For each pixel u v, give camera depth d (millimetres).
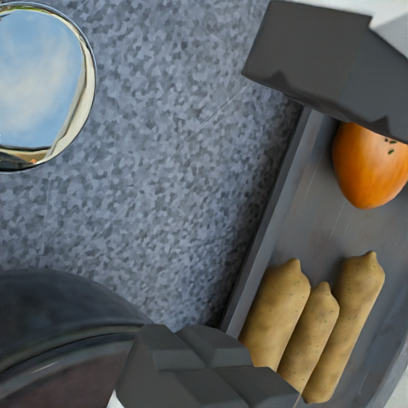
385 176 238
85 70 153
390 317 382
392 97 56
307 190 258
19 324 127
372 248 323
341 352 294
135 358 67
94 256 197
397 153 236
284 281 240
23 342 119
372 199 243
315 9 55
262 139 227
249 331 246
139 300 220
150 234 210
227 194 228
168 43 181
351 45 51
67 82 150
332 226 284
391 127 58
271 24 60
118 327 132
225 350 74
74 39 147
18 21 135
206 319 252
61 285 147
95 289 154
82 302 141
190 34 184
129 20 168
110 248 200
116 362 126
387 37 51
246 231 245
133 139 188
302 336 269
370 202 245
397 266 357
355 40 51
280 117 229
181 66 188
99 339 124
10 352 116
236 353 75
